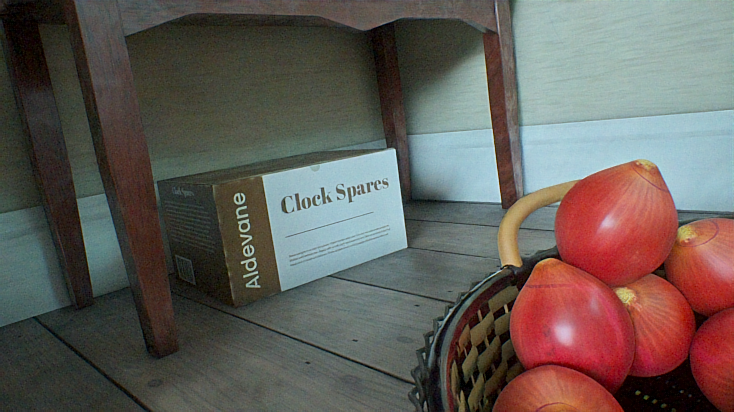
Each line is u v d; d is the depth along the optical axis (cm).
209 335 60.5
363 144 120.6
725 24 78.8
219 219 66.2
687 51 82.9
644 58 87.4
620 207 31.6
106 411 46.7
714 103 81.8
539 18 98.6
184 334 61.8
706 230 36.5
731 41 78.7
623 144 90.6
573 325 29.8
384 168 82.0
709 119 81.8
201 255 73.6
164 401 46.9
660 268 42.2
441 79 117.4
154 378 51.6
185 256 79.1
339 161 76.8
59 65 79.8
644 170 32.5
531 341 31.1
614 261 32.1
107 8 51.5
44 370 57.4
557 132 99.3
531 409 25.9
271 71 104.6
